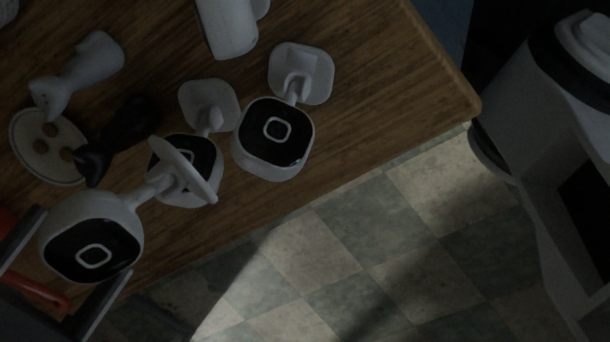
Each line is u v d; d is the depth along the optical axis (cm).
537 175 75.8
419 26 57.9
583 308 66.0
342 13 58.9
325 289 190.1
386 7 57.5
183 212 76.5
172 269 82.1
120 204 48.3
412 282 180.3
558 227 72.0
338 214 174.6
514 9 115.9
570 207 75.2
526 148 75.8
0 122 76.5
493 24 118.3
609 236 69.4
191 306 209.1
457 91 59.9
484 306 178.2
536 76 75.8
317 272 187.5
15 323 45.0
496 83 81.6
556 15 115.8
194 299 207.0
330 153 67.0
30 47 69.8
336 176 68.3
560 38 75.7
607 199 70.9
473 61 120.6
